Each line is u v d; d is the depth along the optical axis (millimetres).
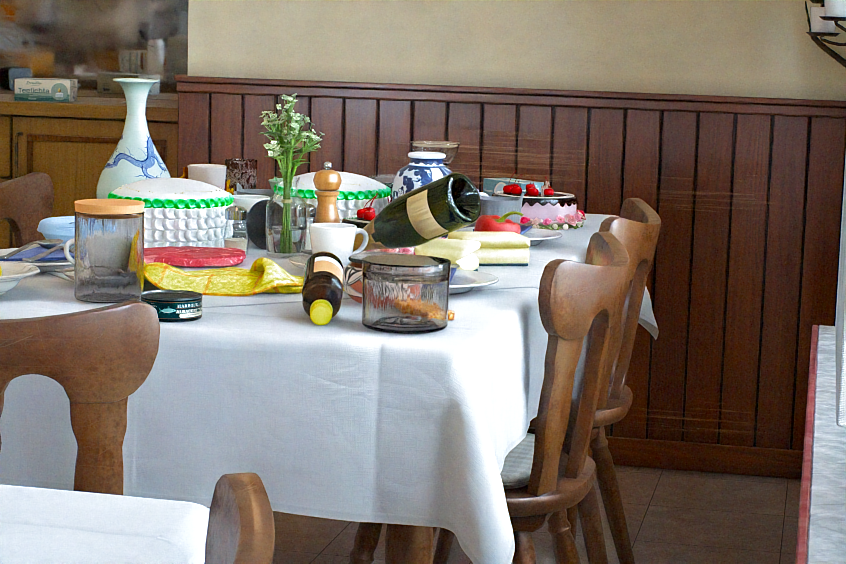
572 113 4878
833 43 4241
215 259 3042
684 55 4812
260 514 1327
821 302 4800
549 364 2770
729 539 4277
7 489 1604
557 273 2709
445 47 4947
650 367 4928
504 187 3861
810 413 2771
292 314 2605
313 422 2407
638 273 3520
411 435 2383
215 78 5056
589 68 4870
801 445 4858
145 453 2468
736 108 4771
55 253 2994
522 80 4913
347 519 2406
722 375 4889
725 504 4593
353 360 2393
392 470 2392
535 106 4897
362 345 2396
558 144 4897
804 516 2177
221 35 5078
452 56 4946
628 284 3439
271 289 2785
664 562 4078
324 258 2619
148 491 2470
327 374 2402
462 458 2338
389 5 4965
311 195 3470
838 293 1276
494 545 2300
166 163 5371
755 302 4837
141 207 2660
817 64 4741
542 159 4911
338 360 2397
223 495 1385
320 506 2410
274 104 5052
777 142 4772
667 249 4870
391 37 4975
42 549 1429
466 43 4933
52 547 1435
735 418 4888
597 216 4079
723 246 4837
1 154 5481
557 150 4899
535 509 2816
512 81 4919
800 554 2017
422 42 4958
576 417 3081
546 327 2748
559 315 2735
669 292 4883
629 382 4937
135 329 2206
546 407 2782
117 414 2233
